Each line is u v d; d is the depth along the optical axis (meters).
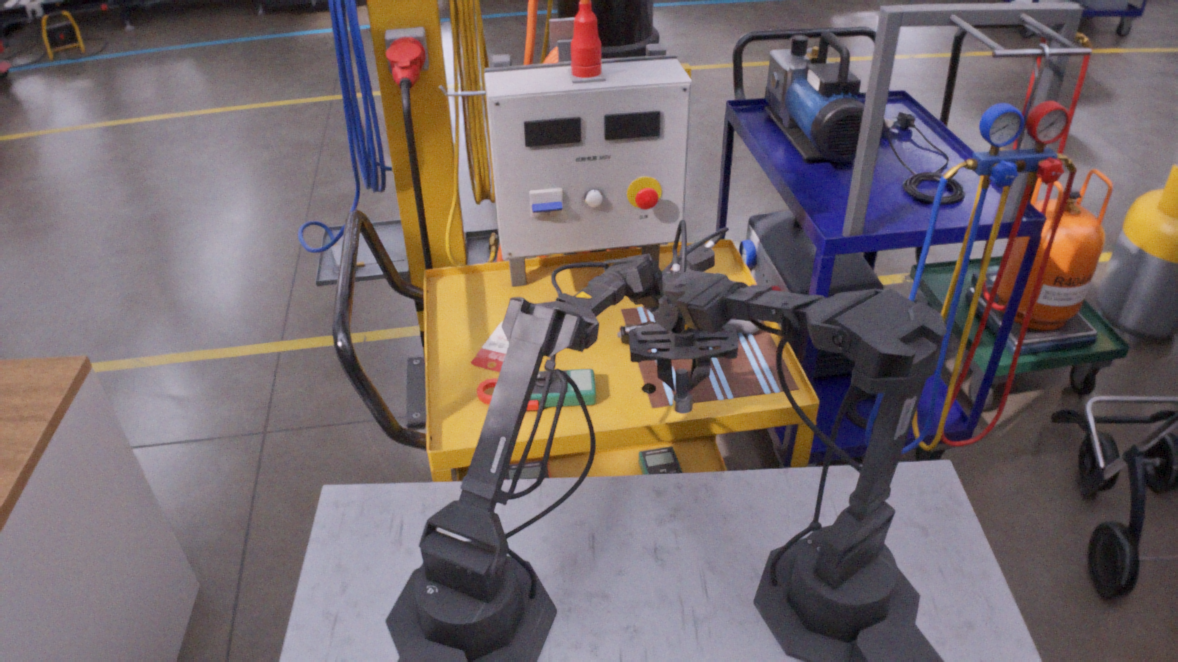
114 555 1.617
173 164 3.779
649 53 1.422
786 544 1.106
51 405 1.454
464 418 1.381
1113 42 4.990
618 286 1.244
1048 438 2.361
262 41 5.058
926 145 2.026
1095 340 2.345
